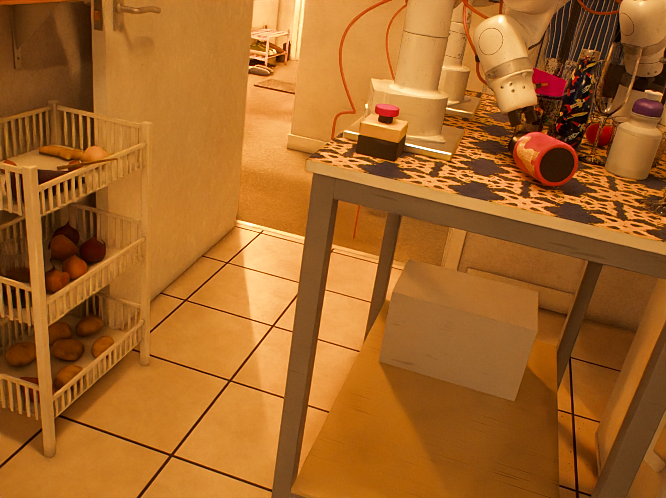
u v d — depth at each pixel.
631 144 1.121
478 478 1.382
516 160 1.072
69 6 1.704
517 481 1.390
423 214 0.982
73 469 1.547
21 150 1.615
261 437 1.732
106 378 1.863
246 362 2.023
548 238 0.938
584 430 1.948
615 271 2.482
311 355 1.157
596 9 2.082
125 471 1.564
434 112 1.121
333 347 2.163
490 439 1.501
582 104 1.227
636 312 2.519
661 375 0.966
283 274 2.579
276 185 3.475
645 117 1.107
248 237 2.843
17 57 1.571
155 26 1.856
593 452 1.863
